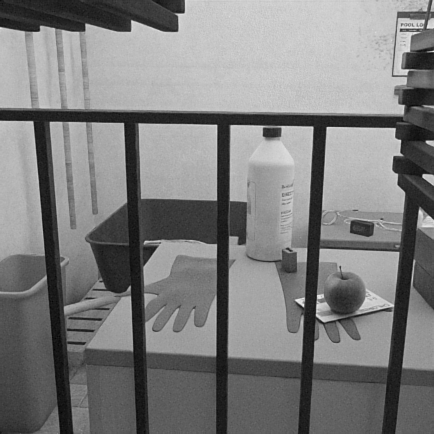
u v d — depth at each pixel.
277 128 0.939
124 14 0.249
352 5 2.669
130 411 0.687
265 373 0.650
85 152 2.923
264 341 0.687
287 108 2.832
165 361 0.660
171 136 2.935
